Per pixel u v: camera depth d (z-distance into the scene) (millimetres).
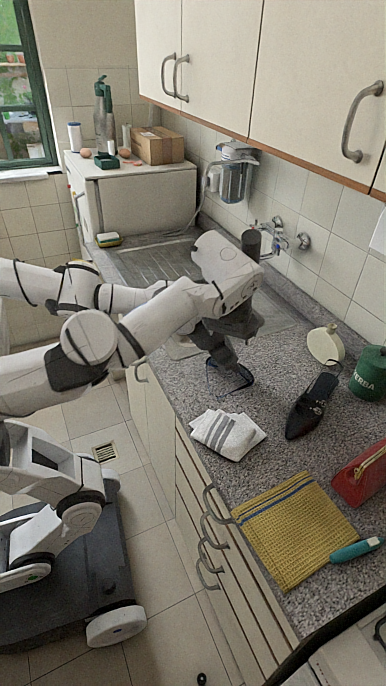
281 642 772
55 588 1276
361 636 641
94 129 1924
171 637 1318
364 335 1103
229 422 897
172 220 1825
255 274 583
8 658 1261
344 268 1107
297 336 1213
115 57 1781
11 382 502
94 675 1234
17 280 828
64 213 2110
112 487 1543
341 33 595
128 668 1250
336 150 662
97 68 1777
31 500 1683
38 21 1592
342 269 1115
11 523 1284
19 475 892
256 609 867
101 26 1691
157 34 1170
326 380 1021
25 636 1173
